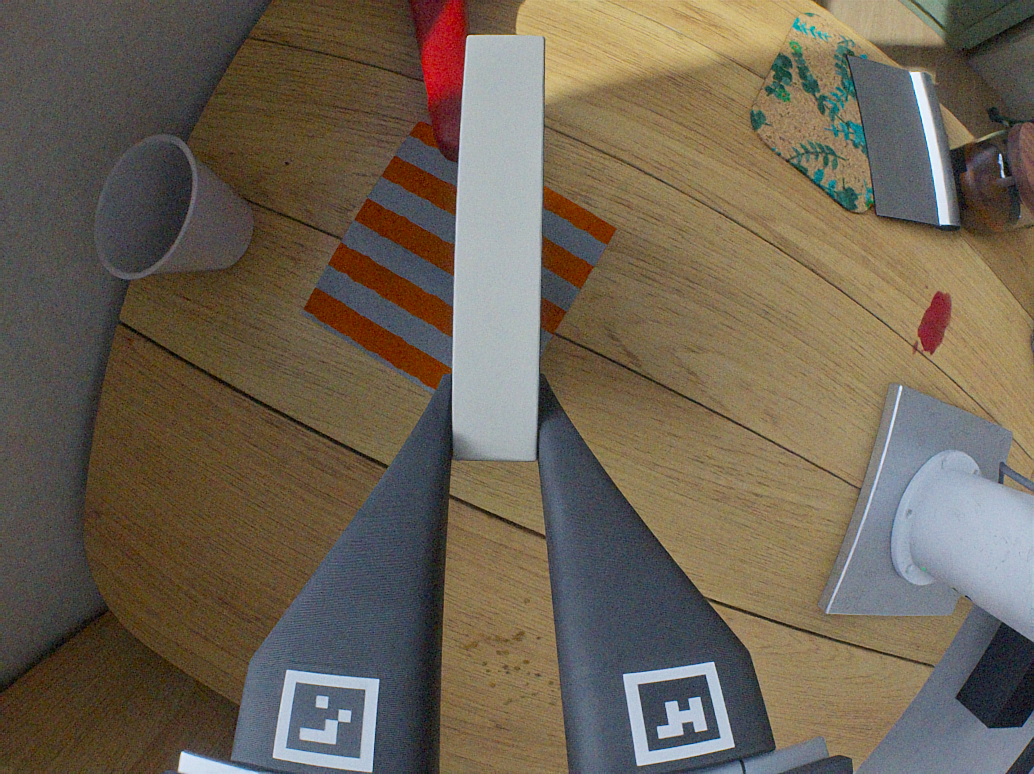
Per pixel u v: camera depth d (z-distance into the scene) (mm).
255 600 357
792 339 337
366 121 315
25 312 238
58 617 349
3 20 96
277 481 345
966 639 962
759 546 356
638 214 326
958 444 332
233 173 317
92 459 342
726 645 86
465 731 374
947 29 900
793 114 312
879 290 333
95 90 210
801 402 343
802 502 352
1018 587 197
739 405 342
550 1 304
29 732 215
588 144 321
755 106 312
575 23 307
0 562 251
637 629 90
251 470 344
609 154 322
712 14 305
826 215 326
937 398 344
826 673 375
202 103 333
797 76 308
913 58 979
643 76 313
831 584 353
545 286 330
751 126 318
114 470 343
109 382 334
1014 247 328
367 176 320
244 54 304
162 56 253
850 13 966
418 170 320
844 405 344
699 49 310
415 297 330
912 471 334
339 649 83
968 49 890
